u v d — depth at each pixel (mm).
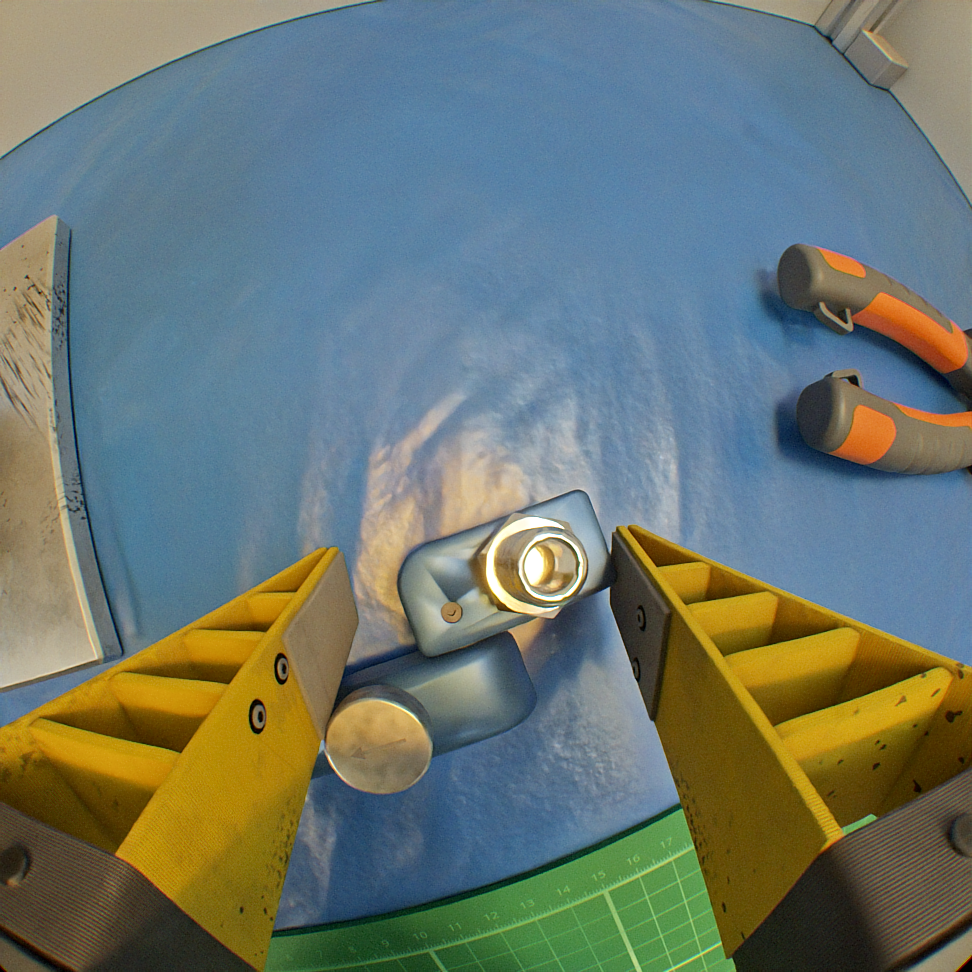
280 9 132
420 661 90
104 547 104
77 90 117
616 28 154
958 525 130
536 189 131
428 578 88
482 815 103
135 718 54
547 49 146
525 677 92
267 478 111
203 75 131
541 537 72
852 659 50
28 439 95
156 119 126
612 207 133
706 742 50
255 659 58
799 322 134
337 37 139
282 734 60
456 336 121
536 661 110
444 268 124
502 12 149
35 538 91
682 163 140
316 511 111
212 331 116
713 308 130
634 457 120
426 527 113
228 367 114
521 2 152
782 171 147
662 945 95
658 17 160
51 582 90
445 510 114
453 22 145
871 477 128
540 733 107
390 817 100
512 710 86
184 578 105
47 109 115
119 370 111
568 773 106
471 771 104
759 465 124
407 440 116
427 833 100
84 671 97
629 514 118
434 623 87
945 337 117
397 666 92
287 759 60
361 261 122
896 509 127
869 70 172
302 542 110
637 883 99
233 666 65
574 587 72
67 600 90
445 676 85
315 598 79
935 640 122
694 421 124
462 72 139
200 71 132
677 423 123
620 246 131
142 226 119
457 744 84
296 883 94
